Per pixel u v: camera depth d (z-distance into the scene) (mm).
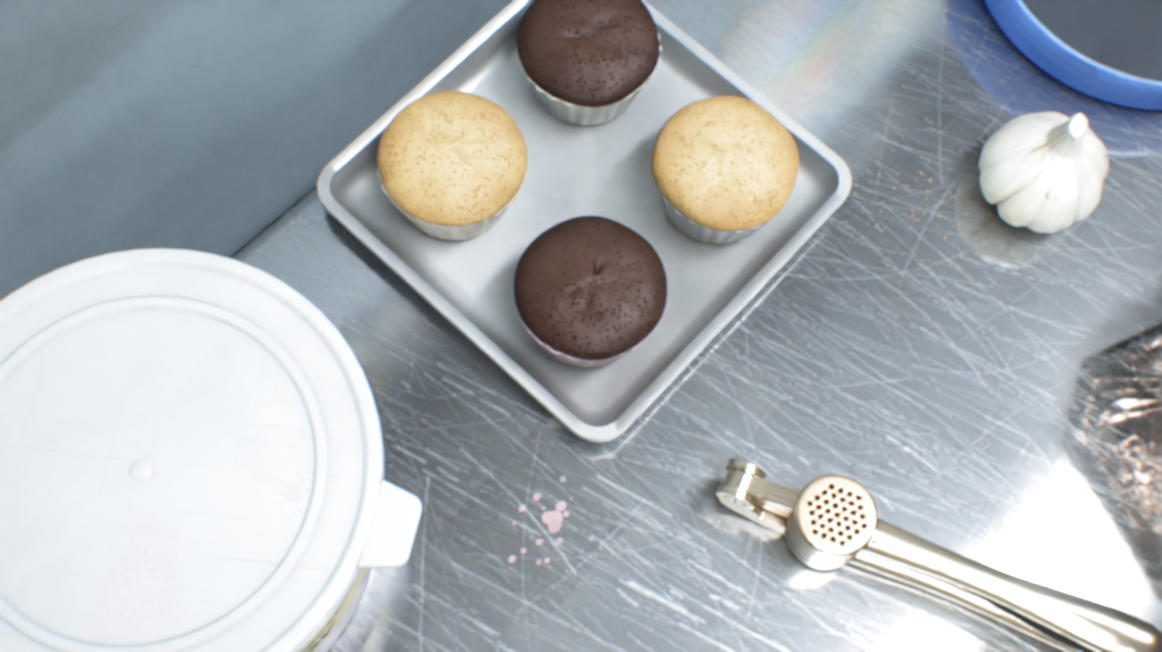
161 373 504
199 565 480
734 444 620
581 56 633
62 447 492
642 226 654
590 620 589
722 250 651
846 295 648
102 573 477
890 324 644
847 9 704
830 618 594
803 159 665
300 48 747
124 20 619
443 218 608
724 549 603
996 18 700
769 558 602
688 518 607
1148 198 673
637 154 667
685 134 622
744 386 630
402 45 832
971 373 637
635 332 590
